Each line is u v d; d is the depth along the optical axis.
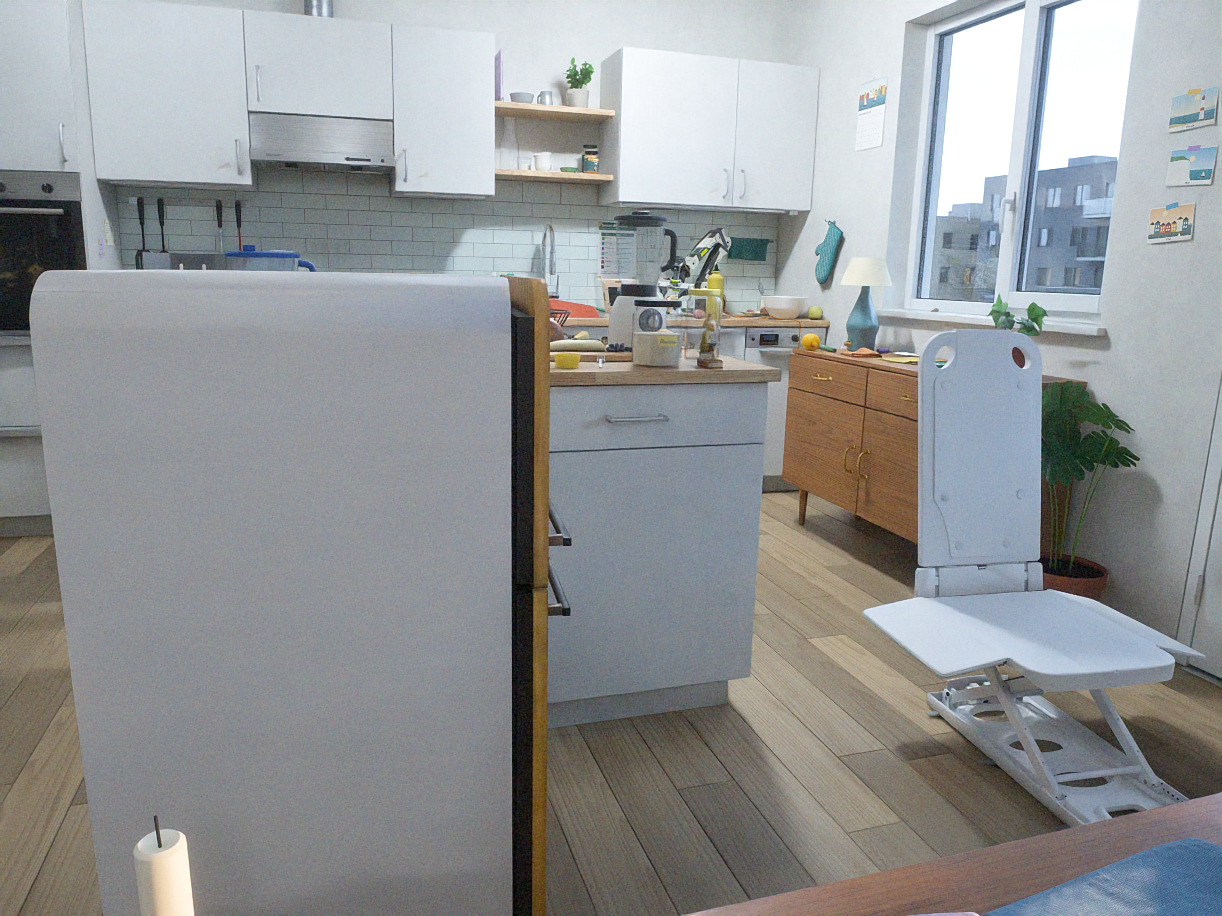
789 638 2.701
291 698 1.017
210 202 3.905
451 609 1.031
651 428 1.980
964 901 0.526
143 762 0.998
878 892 0.533
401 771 1.064
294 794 1.043
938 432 2.229
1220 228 2.384
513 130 4.253
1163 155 2.540
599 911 1.524
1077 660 1.868
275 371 0.935
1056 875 0.550
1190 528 2.512
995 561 2.282
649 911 1.526
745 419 2.047
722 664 2.173
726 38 4.475
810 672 2.471
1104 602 2.815
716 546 2.096
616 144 4.127
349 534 0.989
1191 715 2.256
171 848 0.364
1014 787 1.922
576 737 2.099
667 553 2.060
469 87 3.821
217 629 0.982
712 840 1.724
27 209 3.153
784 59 4.593
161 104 3.479
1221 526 2.426
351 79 3.671
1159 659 1.879
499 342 0.975
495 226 4.315
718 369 1.987
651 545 2.042
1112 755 2.024
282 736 1.024
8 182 3.166
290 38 3.569
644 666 2.106
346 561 0.995
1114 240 2.719
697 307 4.372
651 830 1.752
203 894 1.048
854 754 2.051
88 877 1.568
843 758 2.030
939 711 2.225
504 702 1.070
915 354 3.531
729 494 2.077
